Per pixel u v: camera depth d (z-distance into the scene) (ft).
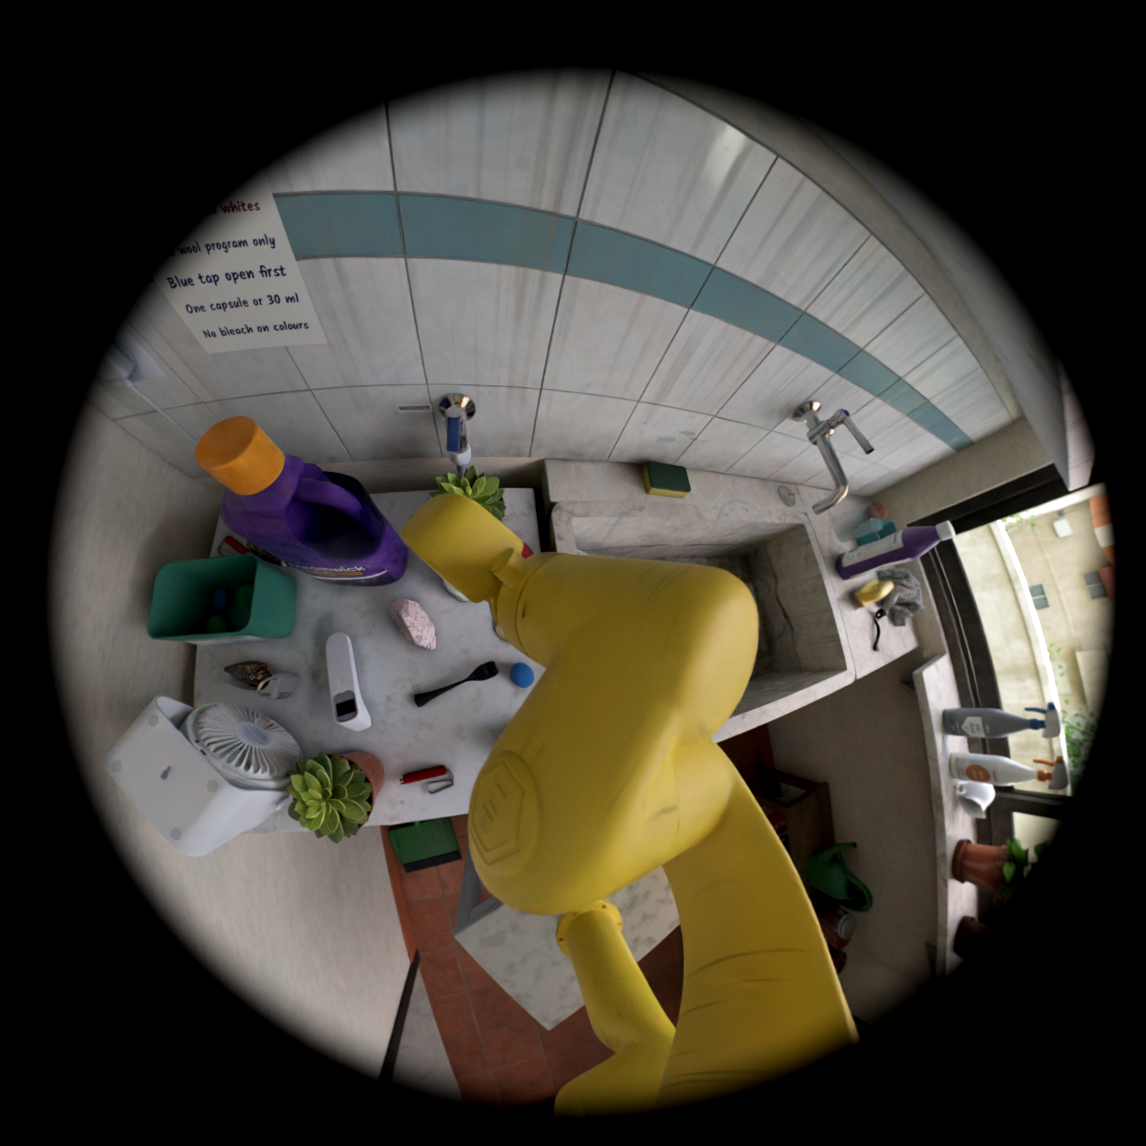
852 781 3.142
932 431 1.660
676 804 0.319
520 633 0.517
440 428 1.351
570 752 0.278
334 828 0.791
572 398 1.320
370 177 0.414
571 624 0.391
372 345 0.863
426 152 0.398
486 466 1.750
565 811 0.250
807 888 2.885
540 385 1.219
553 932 1.270
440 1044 2.223
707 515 1.988
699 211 0.595
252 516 0.708
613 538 2.084
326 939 1.444
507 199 0.539
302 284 0.593
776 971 0.237
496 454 1.630
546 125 0.388
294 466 0.725
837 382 1.272
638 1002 0.767
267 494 0.669
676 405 1.434
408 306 0.769
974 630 2.101
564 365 1.132
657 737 0.271
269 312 0.626
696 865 0.412
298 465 0.738
